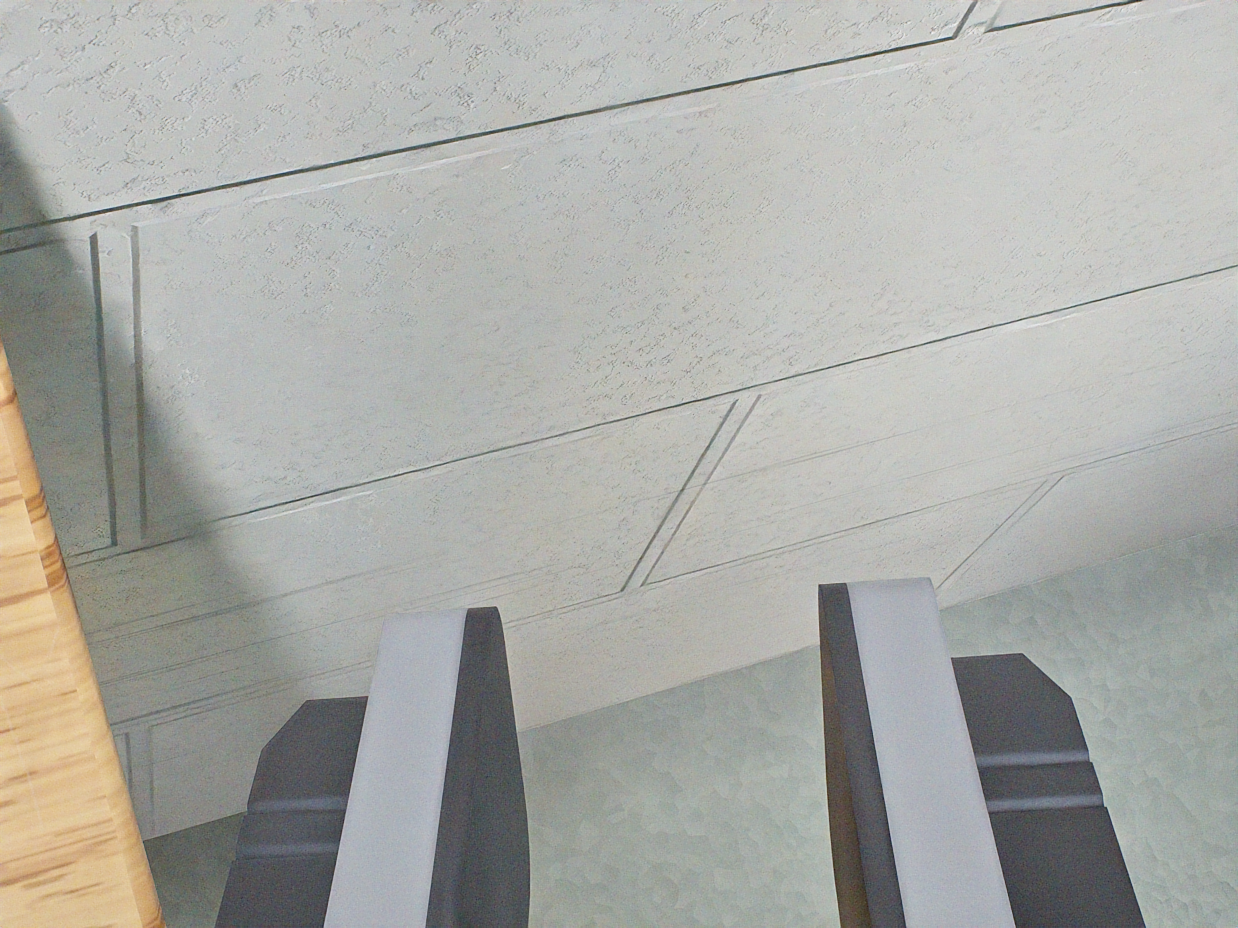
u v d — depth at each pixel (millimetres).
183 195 452
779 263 599
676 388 668
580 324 592
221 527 647
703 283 594
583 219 529
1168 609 1152
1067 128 578
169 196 451
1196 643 1147
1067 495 980
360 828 111
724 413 706
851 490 848
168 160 437
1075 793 115
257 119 433
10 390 296
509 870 128
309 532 678
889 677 119
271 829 118
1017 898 108
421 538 722
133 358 518
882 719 116
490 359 594
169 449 578
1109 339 774
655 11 446
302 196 470
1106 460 943
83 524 608
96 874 273
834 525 890
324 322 535
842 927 132
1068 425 866
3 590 285
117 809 277
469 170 485
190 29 396
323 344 547
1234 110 607
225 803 992
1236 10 544
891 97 523
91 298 482
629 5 441
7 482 290
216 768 924
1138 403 871
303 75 424
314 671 832
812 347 674
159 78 407
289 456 612
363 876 107
